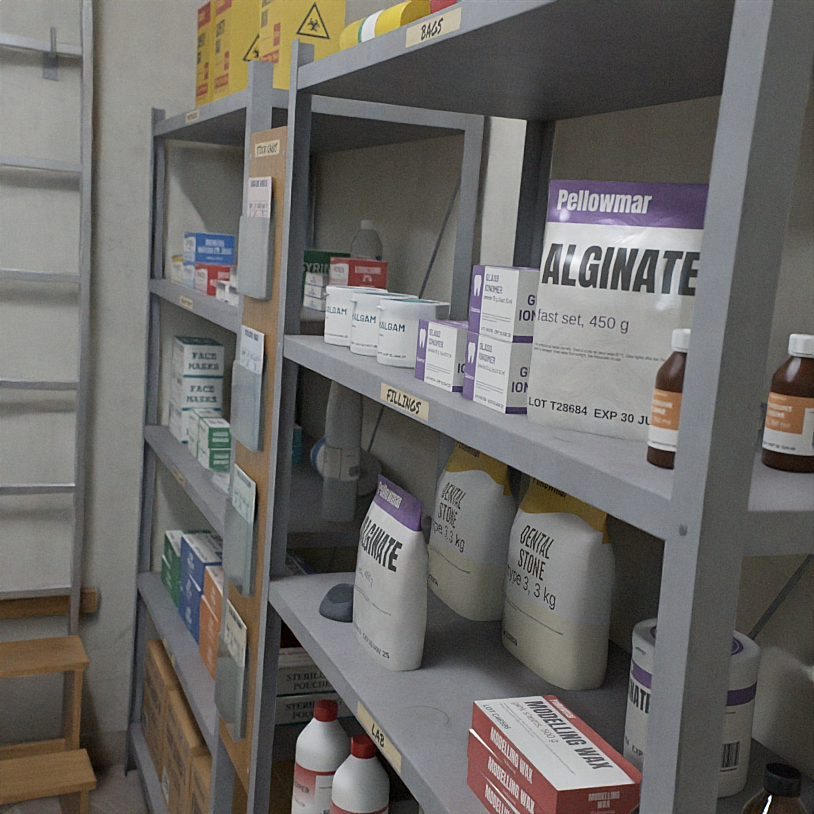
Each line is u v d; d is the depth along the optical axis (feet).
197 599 8.486
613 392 3.299
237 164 10.042
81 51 9.224
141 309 9.959
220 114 7.068
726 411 2.406
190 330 10.148
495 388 3.687
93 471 10.060
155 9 9.583
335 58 4.894
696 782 2.549
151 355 9.890
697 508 2.445
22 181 9.437
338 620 5.324
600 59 3.971
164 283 9.302
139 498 10.059
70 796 9.318
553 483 3.049
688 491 2.475
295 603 5.545
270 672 6.052
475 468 5.626
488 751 3.706
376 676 4.719
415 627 4.768
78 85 9.466
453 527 5.577
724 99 2.389
